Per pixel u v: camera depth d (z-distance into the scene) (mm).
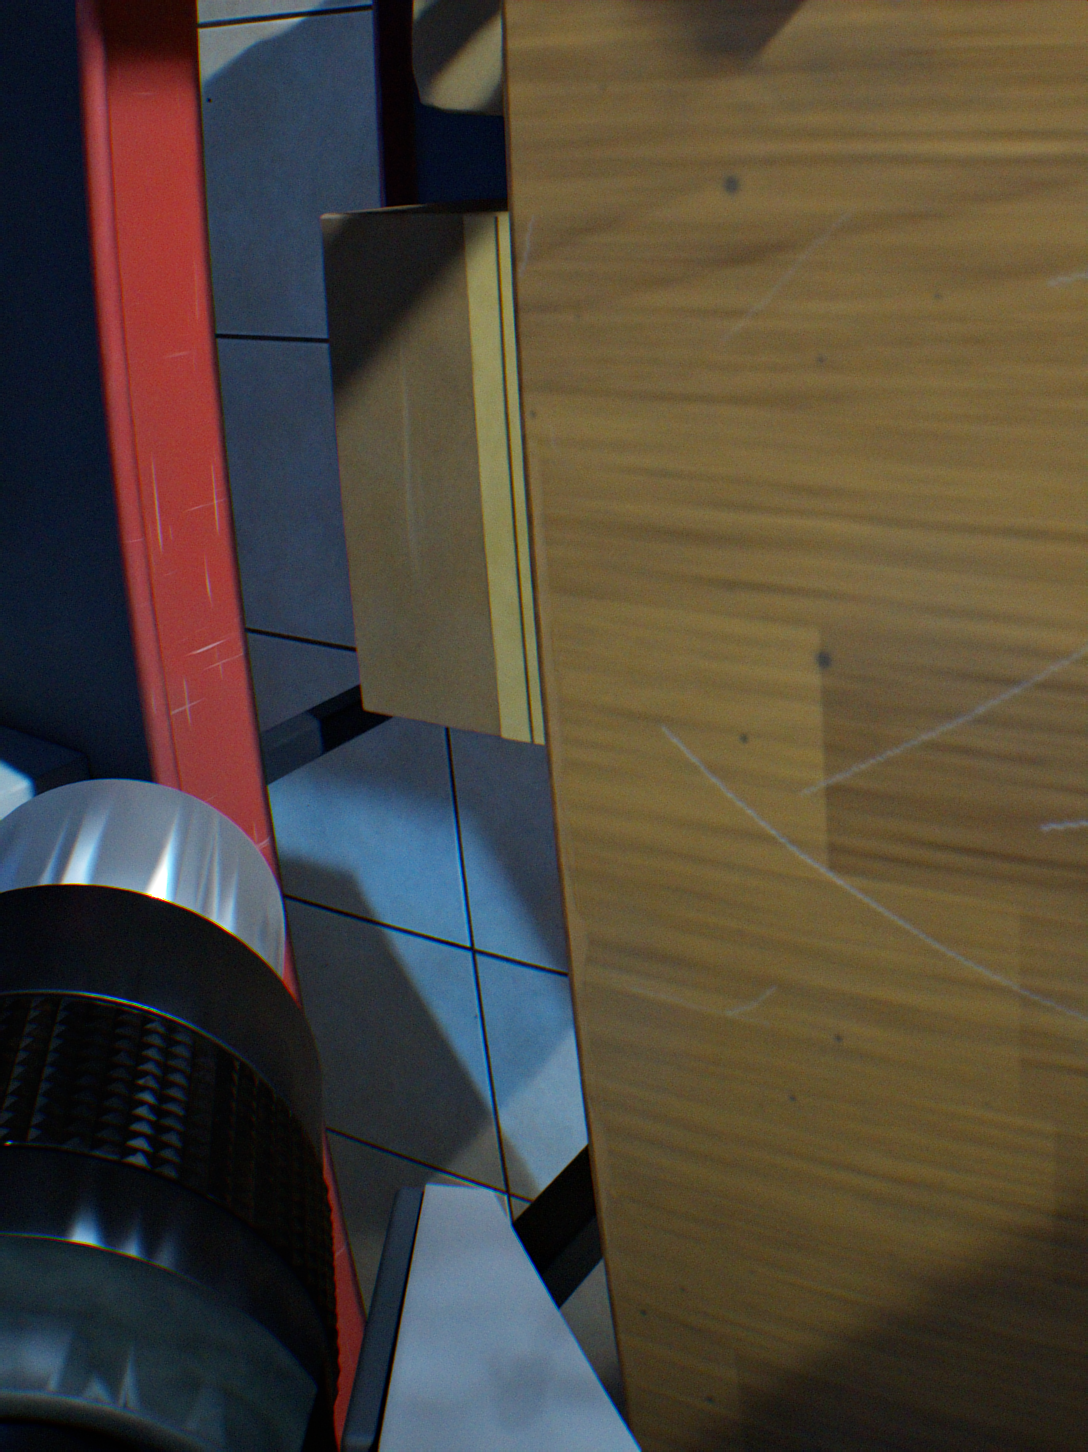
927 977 260
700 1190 288
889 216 239
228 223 1364
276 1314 78
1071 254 230
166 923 105
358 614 862
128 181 297
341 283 827
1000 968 254
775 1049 274
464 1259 83
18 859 115
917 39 233
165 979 98
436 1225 87
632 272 258
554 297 264
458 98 826
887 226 240
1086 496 235
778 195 246
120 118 294
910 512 246
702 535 261
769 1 241
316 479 1372
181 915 107
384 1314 76
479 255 788
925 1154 266
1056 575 239
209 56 1344
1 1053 83
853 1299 279
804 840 264
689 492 261
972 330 237
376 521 845
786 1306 285
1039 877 249
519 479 801
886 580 250
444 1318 75
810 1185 277
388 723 1389
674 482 261
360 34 1274
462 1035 1429
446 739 1366
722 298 252
